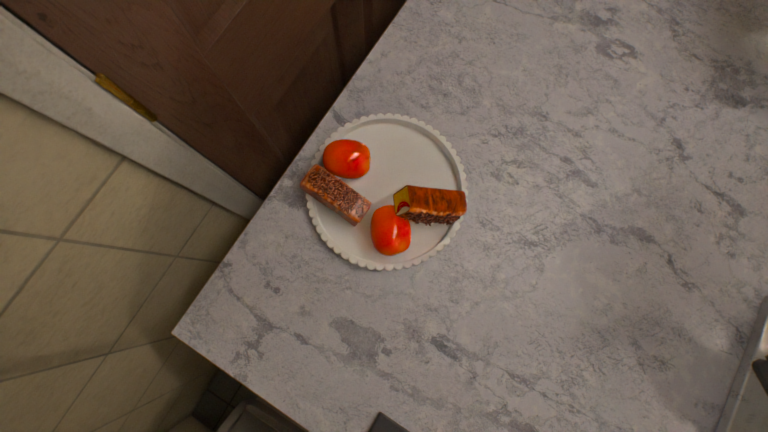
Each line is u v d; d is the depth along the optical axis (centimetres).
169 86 44.8
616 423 46.3
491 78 57.3
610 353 48.2
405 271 50.5
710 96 56.7
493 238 51.6
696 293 50.0
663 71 57.7
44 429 57.3
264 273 50.4
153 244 58.0
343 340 48.4
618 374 47.6
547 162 54.2
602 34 59.2
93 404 66.5
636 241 51.6
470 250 51.2
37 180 35.8
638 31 59.3
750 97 56.7
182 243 65.6
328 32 76.3
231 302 49.5
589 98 56.6
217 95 53.7
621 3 60.6
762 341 47.1
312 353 48.1
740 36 59.2
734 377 47.6
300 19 63.1
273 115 73.0
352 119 55.7
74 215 41.8
